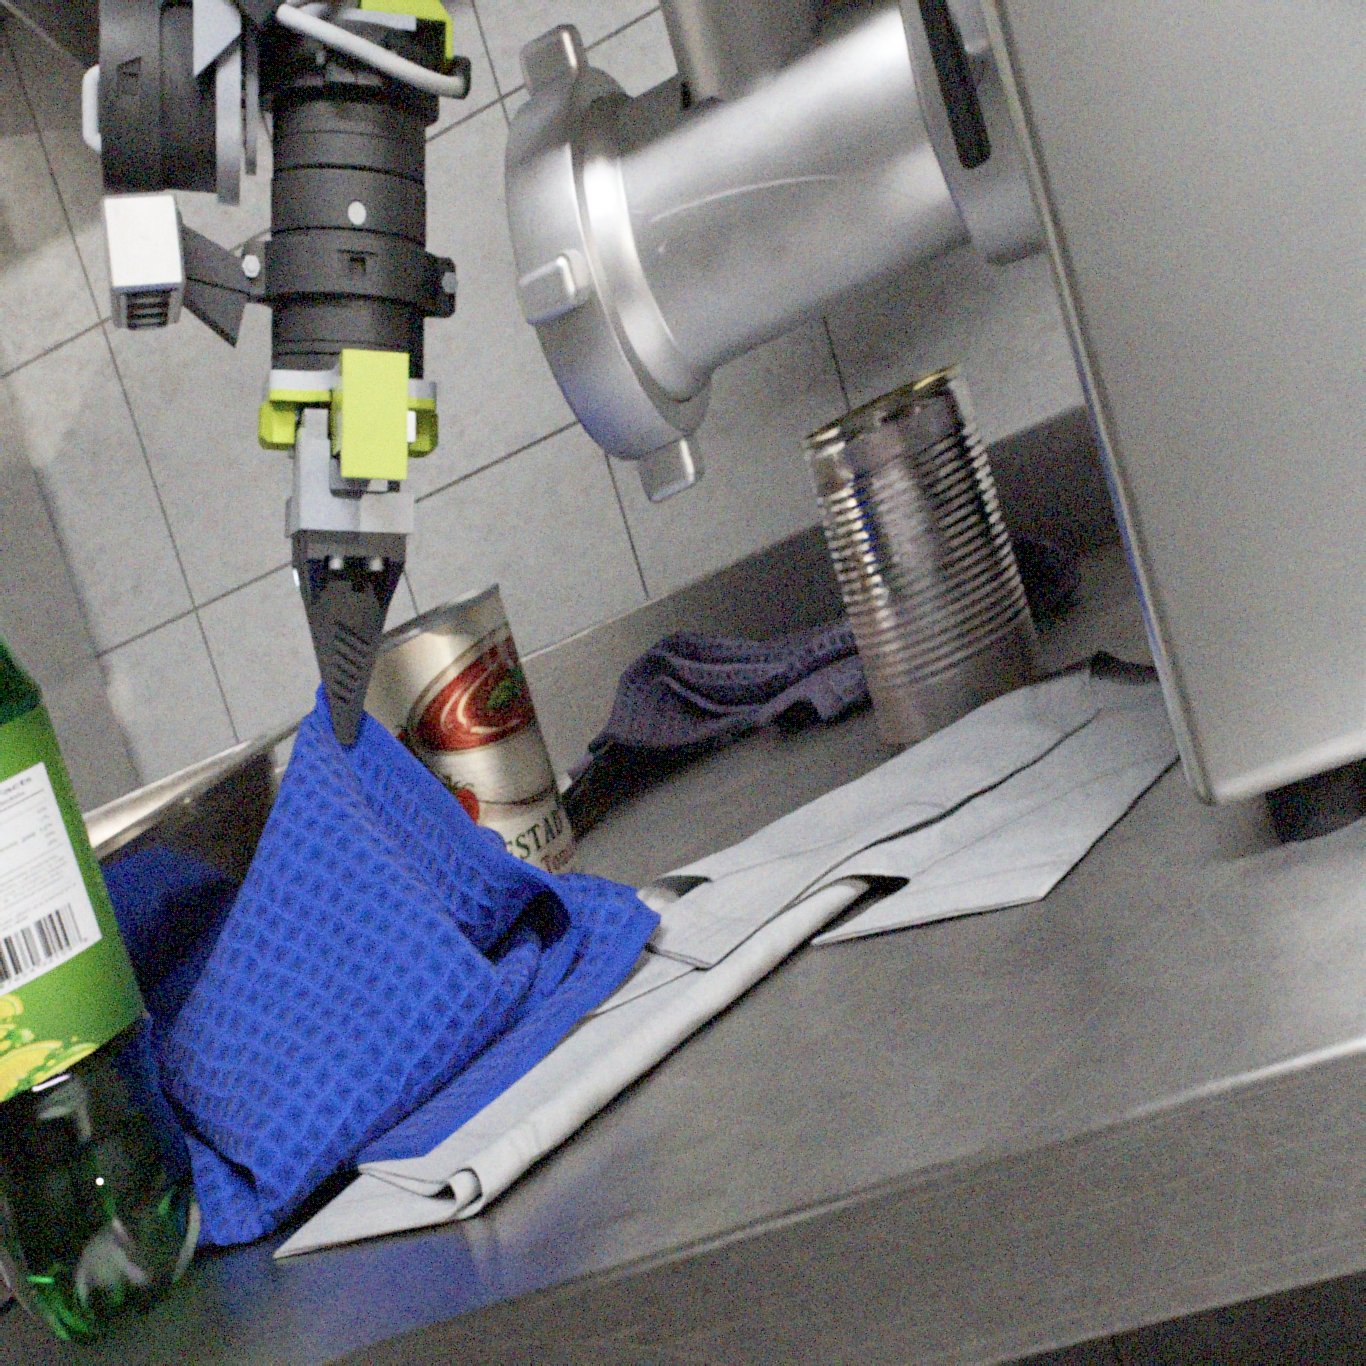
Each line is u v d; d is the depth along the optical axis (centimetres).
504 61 121.2
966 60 58.9
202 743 136.5
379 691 85.3
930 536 85.6
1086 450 112.3
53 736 65.4
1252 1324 121.3
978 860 67.5
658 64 118.4
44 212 132.7
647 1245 51.5
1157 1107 46.1
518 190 66.8
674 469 70.6
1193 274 53.7
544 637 127.3
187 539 133.9
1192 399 54.3
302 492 73.4
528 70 69.6
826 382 118.7
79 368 134.0
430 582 129.1
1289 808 56.8
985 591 86.3
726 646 112.4
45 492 136.6
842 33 63.9
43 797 64.0
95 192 131.3
